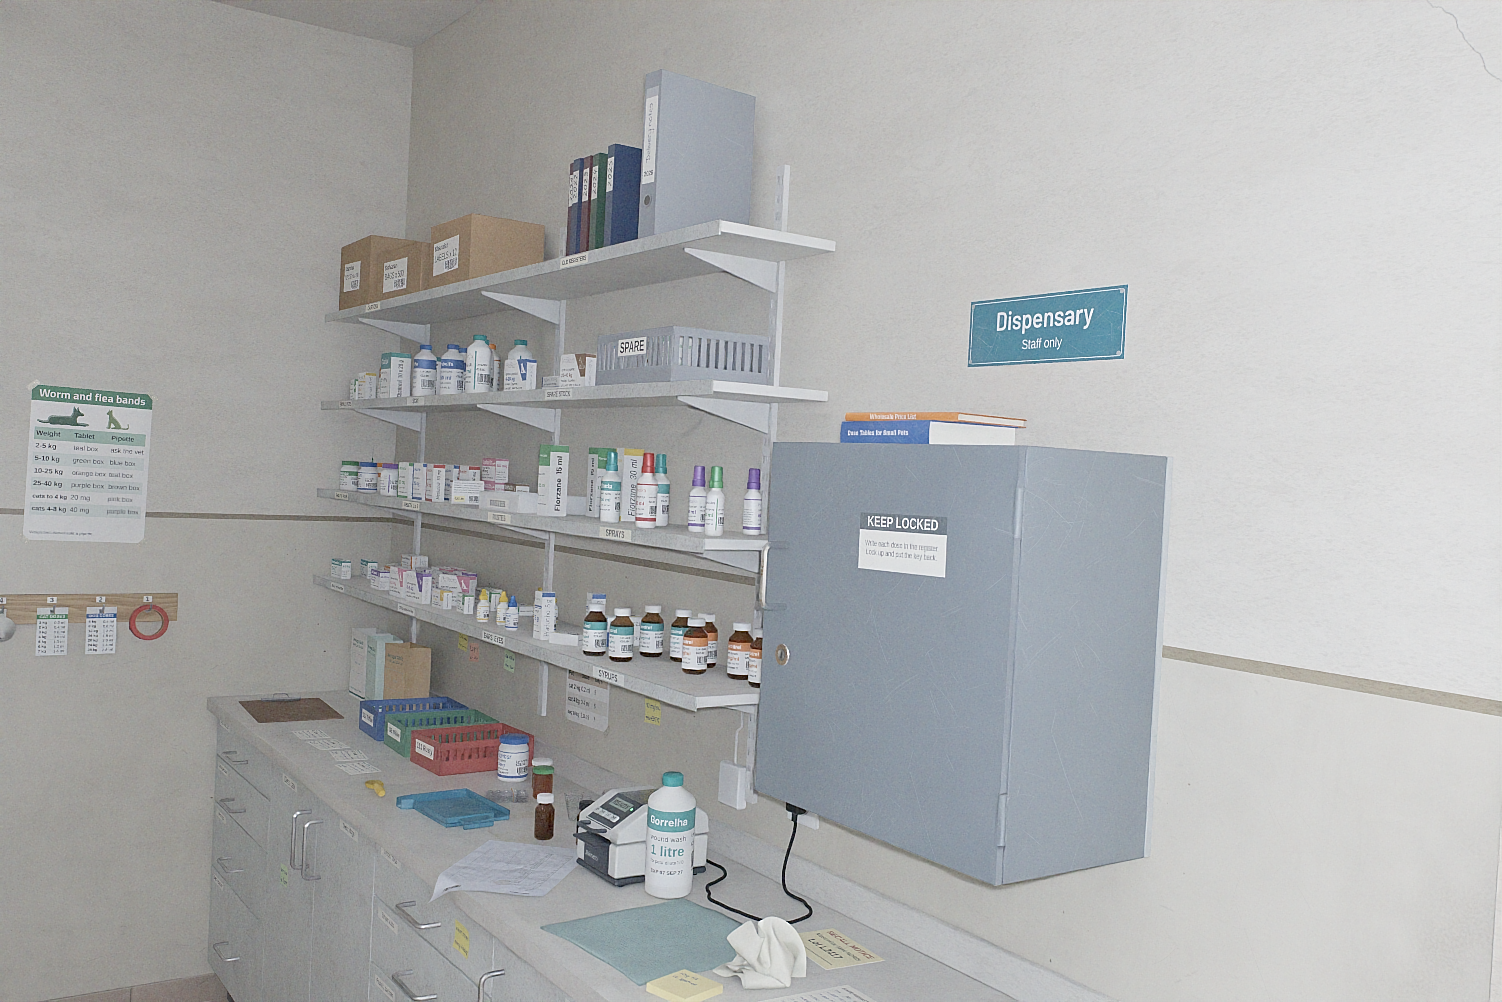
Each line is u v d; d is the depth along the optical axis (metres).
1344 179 1.505
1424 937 1.403
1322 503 1.516
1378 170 1.472
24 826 3.563
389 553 4.105
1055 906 1.828
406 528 3.997
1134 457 1.643
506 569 3.382
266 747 3.264
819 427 2.308
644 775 2.771
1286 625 1.549
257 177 3.829
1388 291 1.458
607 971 1.893
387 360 3.566
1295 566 1.542
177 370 3.730
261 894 3.366
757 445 2.464
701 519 2.374
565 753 3.045
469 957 2.255
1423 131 1.431
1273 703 1.559
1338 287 1.508
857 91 2.248
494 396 2.850
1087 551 1.601
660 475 2.550
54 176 3.532
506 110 3.472
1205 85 1.665
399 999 2.527
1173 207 1.700
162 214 3.689
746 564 2.401
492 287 2.963
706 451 2.610
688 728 2.633
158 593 3.716
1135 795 1.674
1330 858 1.494
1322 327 1.522
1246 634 1.593
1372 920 1.451
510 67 3.459
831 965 1.959
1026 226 1.913
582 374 2.642
